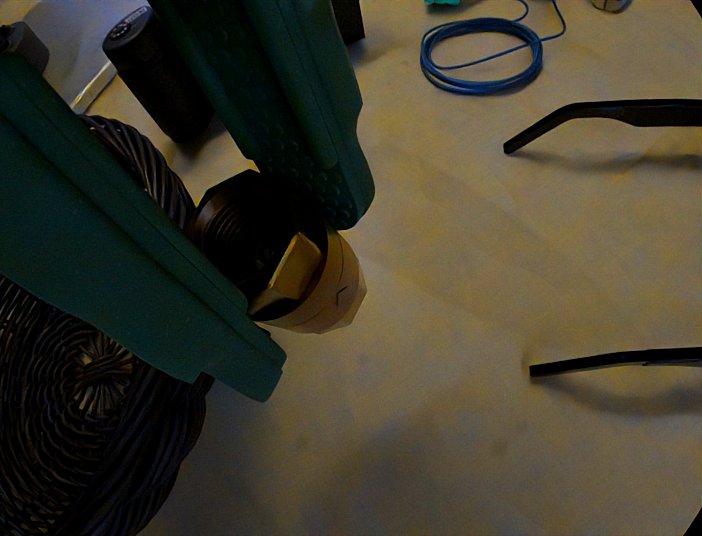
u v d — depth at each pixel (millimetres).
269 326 227
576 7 282
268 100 75
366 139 271
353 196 88
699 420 154
